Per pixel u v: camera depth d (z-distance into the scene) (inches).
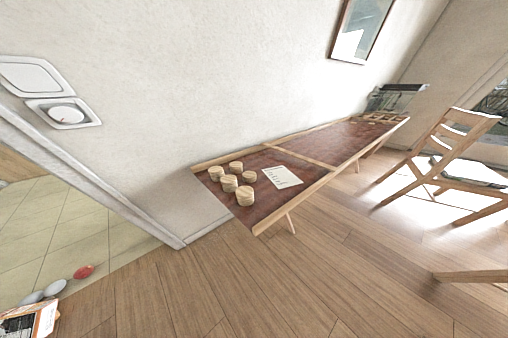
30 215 44.06
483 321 23.72
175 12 12.53
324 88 34.25
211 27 14.64
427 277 29.16
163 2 11.81
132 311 25.11
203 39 14.80
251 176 19.18
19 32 8.96
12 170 57.40
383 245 35.01
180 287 28.04
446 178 35.16
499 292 26.98
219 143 23.97
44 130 11.78
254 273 30.02
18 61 9.31
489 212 34.23
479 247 34.40
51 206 47.31
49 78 10.27
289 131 35.57
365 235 37.36
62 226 40.50
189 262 31.99
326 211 44.51
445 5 52.76
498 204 32.81
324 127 44.03
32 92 10.38
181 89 16.13
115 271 30.55
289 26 19.80
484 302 25.77
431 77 64.34
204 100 18.40
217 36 15.39
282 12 18.15
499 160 67.20
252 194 15.13
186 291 27.49
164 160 19.69
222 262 31.94
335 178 60.07
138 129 15.77
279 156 27.22
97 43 10.96
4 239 37.18
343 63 33.18
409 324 23.49
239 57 18.04
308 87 30.21
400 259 32.19
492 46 51.46
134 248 34.85
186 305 25.74
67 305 25.87
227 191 17.92
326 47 26.68
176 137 18.89
